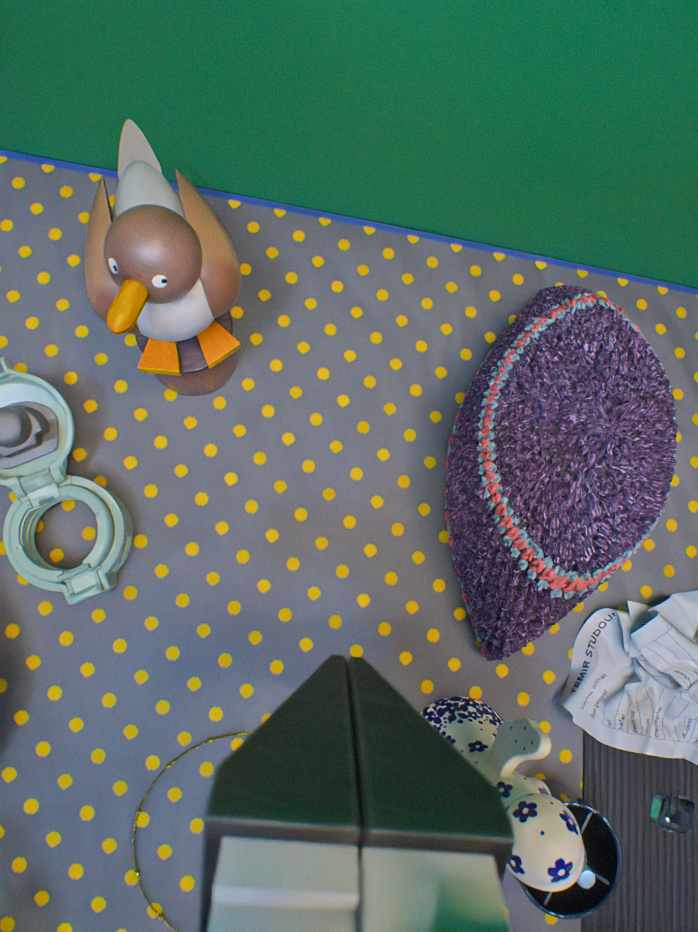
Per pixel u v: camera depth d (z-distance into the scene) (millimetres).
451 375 417
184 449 387
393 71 300
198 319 287
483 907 96
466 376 418
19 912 335
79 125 371
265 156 376
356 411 405
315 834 102
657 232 393
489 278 432
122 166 302
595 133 320
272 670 372
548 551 294
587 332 308
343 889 96
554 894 349
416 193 391
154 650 366
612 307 325
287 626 377
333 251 421
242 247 414
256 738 121
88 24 296
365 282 420
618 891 373
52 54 318
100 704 358
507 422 303
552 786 363
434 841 103
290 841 102
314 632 379
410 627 386
